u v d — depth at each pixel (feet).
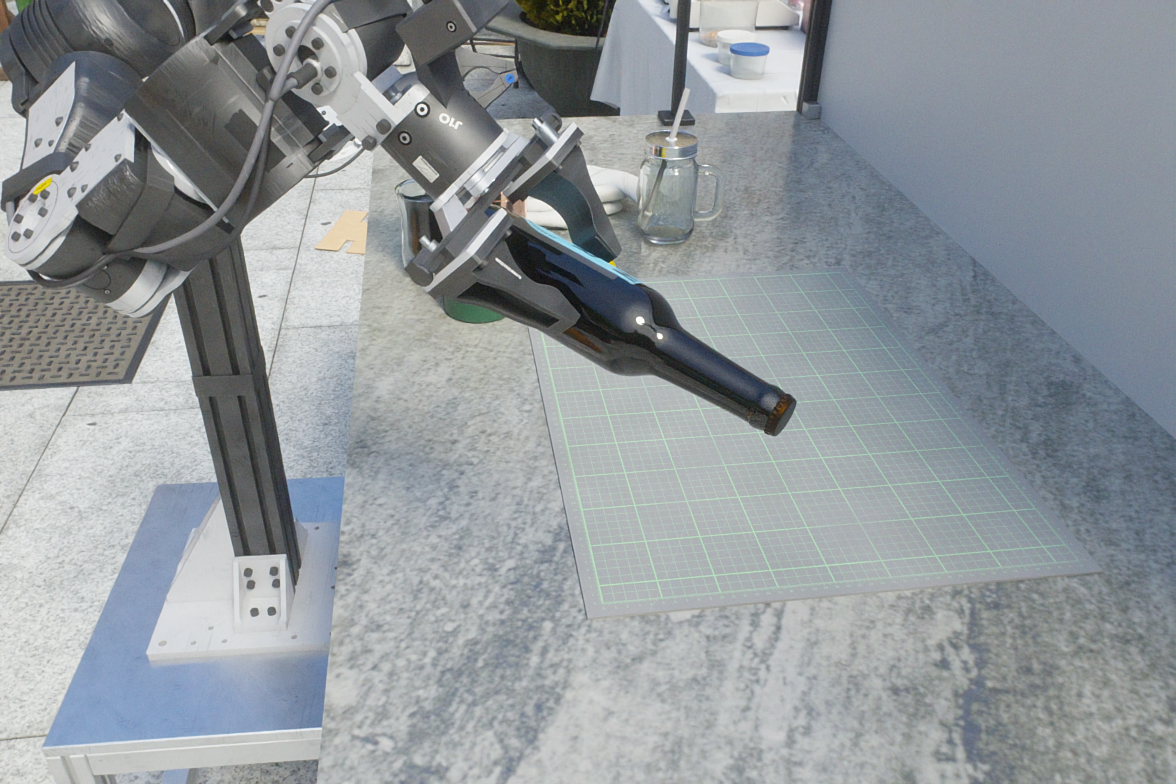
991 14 4.306
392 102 1.769
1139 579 2.804
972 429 3.393
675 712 2.389
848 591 2.730
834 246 4.654
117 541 6.618
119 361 8.546
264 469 3.668
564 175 1.938
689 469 3.180
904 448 3.295
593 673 2.486
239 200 1.839
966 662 2.537
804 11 8.860
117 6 2.292
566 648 2.553
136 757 3.531
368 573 2.774
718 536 2.911
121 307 2.043
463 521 2.965
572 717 2.373
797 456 3.248
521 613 2.653
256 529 3.818
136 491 7.059
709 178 5.372
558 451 3.252
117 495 7.019
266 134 1.751
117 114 1.872
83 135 2.098
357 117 1.717
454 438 3.320
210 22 2.752
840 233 4.781
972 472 3.190
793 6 9.802
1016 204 4.203
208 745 3.522
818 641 2.587
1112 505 3.076
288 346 8.781
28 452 7.428
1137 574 2.821
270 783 5.102
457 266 1.684
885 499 3.068
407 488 3.093
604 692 2.436
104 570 6.387
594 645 2.563
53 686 5.609
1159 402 3.442
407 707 2.391
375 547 2.864
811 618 2.655
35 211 1.957
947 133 4.727
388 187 5.195
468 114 1.751
